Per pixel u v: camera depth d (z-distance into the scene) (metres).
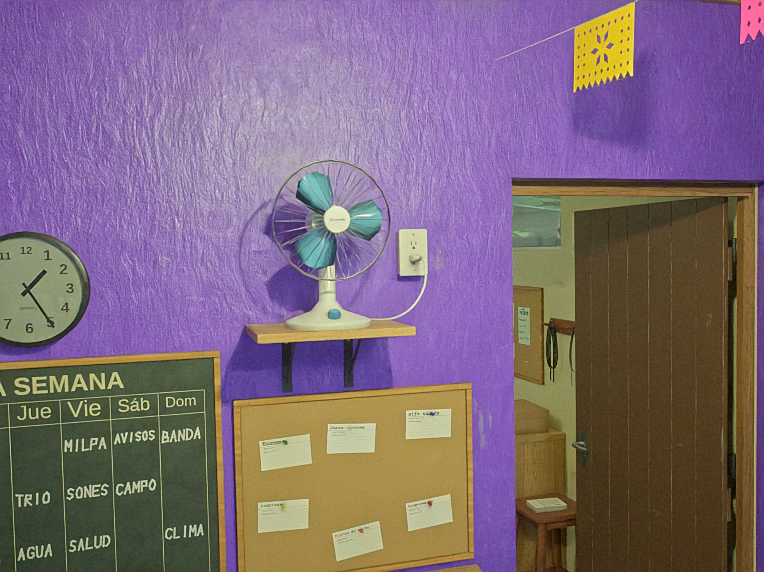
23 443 1.668
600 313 3.062
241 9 1.782
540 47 2.016
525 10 1.999
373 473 1.912
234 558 1.830
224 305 1.798
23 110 1.653
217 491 1.795
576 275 3.220
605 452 3.062
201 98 1.763
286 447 1.842
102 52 1.695
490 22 1.971
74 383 1.694
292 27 1.819
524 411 3.803
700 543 2.555
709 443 2.498
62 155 1.680
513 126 2.002
